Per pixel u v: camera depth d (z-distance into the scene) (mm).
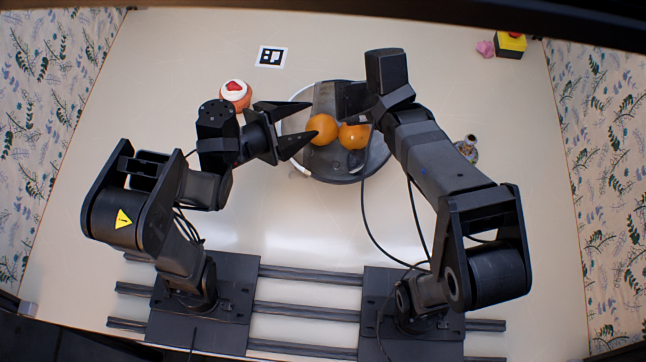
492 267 443
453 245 444
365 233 924
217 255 874
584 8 98
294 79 1109
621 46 104
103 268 885
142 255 523
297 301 860
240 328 809
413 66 1130
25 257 879
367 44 1164
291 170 987
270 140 816
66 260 892
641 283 671
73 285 867
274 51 1152
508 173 988
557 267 885
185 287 715
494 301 449
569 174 984
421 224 933
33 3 111
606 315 764
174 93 1091
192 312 805
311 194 964
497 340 820
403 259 898
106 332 825
